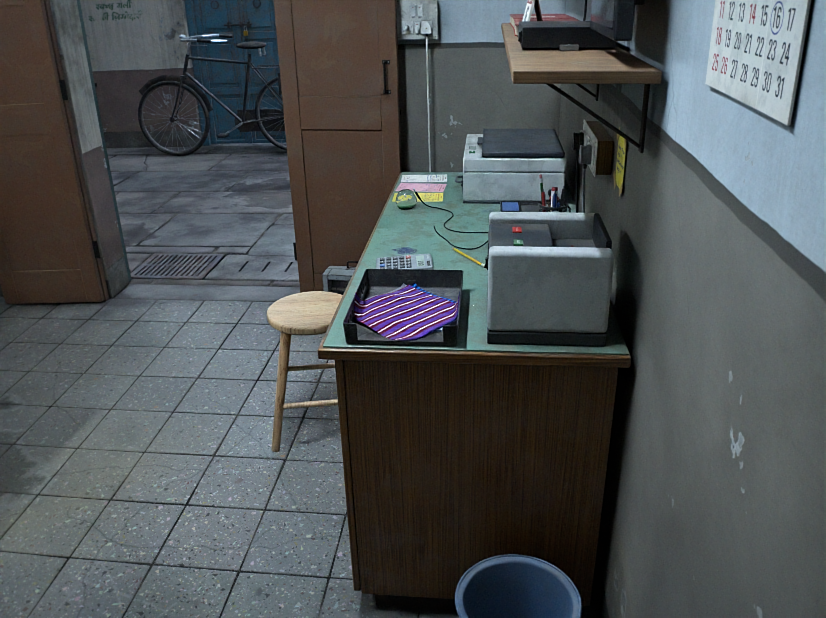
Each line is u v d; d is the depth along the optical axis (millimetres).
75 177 3297
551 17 2226
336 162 3124
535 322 1428
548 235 1502
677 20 1132
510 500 1594
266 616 1777
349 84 2971
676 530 1088
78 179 3326
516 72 1206
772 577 716
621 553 1510
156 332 3261
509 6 2872
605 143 1704
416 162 3180
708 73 948
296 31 2924
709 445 941
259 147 6865
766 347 754
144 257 4173
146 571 1921
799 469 664
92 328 3315
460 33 2935
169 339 3193
